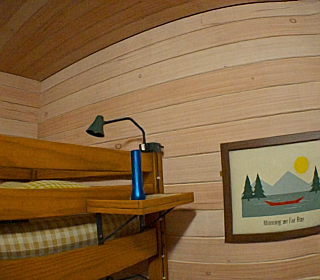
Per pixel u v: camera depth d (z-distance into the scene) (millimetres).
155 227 1083
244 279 934
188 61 1160
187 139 1136
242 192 979
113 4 1032
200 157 1098
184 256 1095
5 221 542
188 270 1077
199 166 1097
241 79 1021
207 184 1071
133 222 1016
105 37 1341
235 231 977
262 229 918
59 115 1641
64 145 711
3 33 998
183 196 861
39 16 981
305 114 865
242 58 1021
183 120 1153
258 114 976
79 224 783
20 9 851
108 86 1413
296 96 888
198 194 1089
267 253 899
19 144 574
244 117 1007
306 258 791
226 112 1050
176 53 1197
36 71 1629
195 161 1108
